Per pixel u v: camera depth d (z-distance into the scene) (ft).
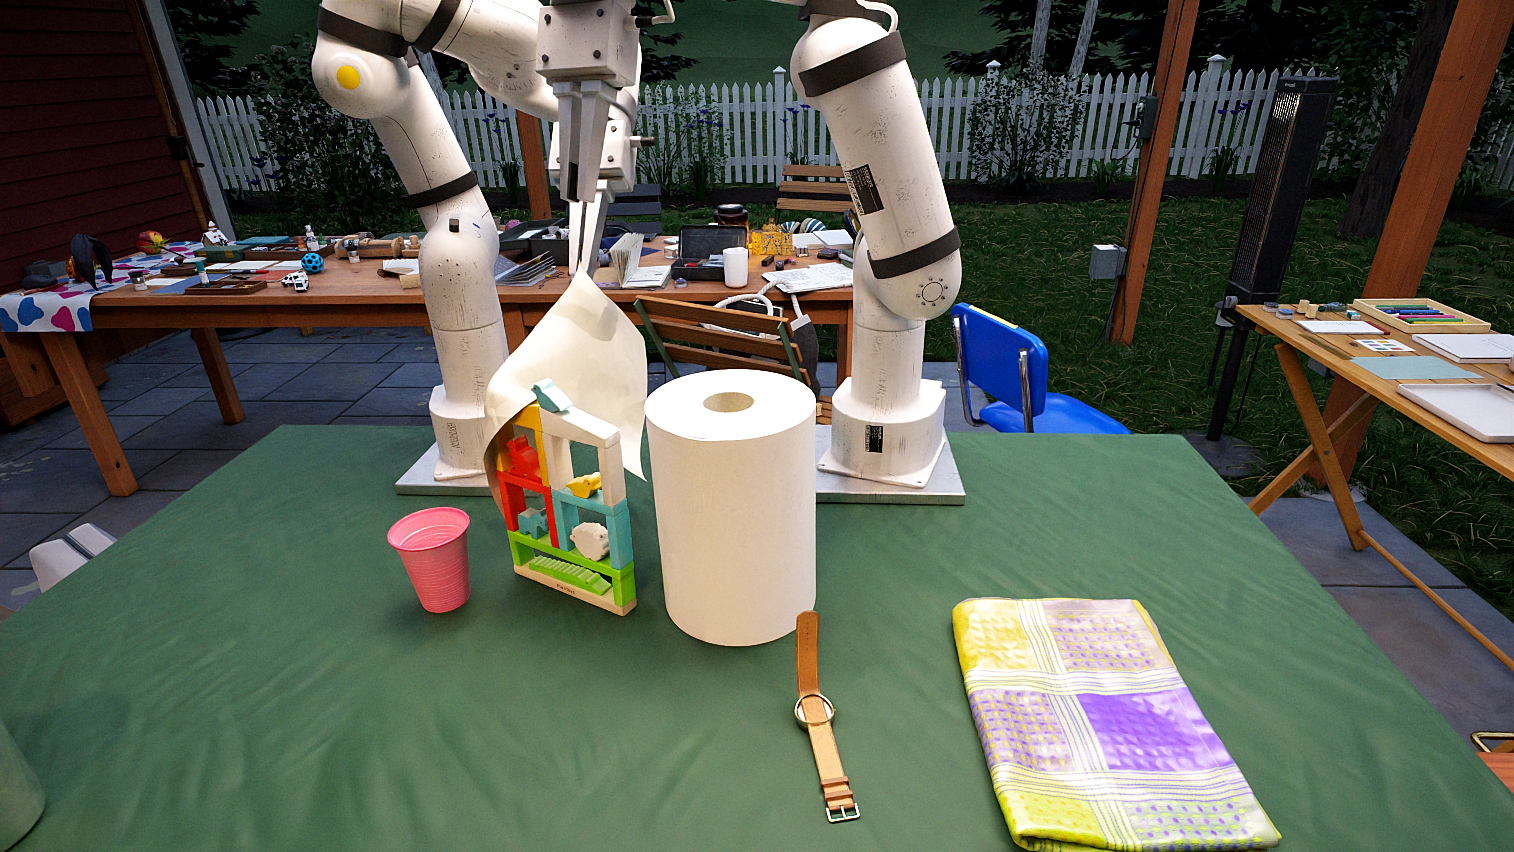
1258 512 7.372
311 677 2.138
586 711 2.001
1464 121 6.763
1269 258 7.898
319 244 9.087
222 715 2.022
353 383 11.942
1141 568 2.477
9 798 1.672
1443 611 6.630
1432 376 5.424
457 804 1.763
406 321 7.832
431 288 2.789
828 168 12.602
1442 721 1.900
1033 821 1.603
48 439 10.431
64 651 2.259
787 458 2.006
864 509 2.834
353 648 2.238
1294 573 2.434
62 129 12.178
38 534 8.311
